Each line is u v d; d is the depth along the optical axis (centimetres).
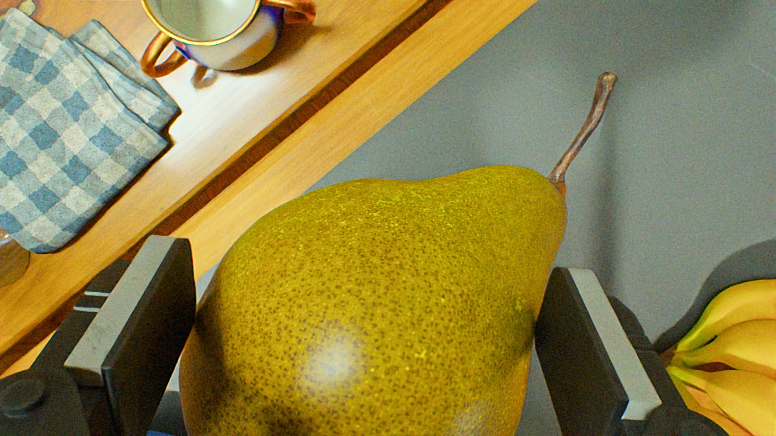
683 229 32.4
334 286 10.2
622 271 32.6
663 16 30.6
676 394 9.3
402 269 10.4
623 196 31.9
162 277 9.9
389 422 9.8
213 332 11.1
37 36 55.0
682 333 33.4
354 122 30.8
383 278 10.2
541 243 13.0
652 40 30.7
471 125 30.9
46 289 60.9
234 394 10.4
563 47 30.5
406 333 9.9
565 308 10.9
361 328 9.8
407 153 30.9
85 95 55.1
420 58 30.5
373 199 11.7
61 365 8.5
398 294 10.1
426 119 30.7
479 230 11.9
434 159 31.0
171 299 10.4
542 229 13.2
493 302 11.0
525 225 12.7
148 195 60.1
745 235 32.7
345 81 103.2
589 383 9.6
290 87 59.3
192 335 11.9
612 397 8.7
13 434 6.9
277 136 104.0
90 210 57.8
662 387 9.4
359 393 9.7
